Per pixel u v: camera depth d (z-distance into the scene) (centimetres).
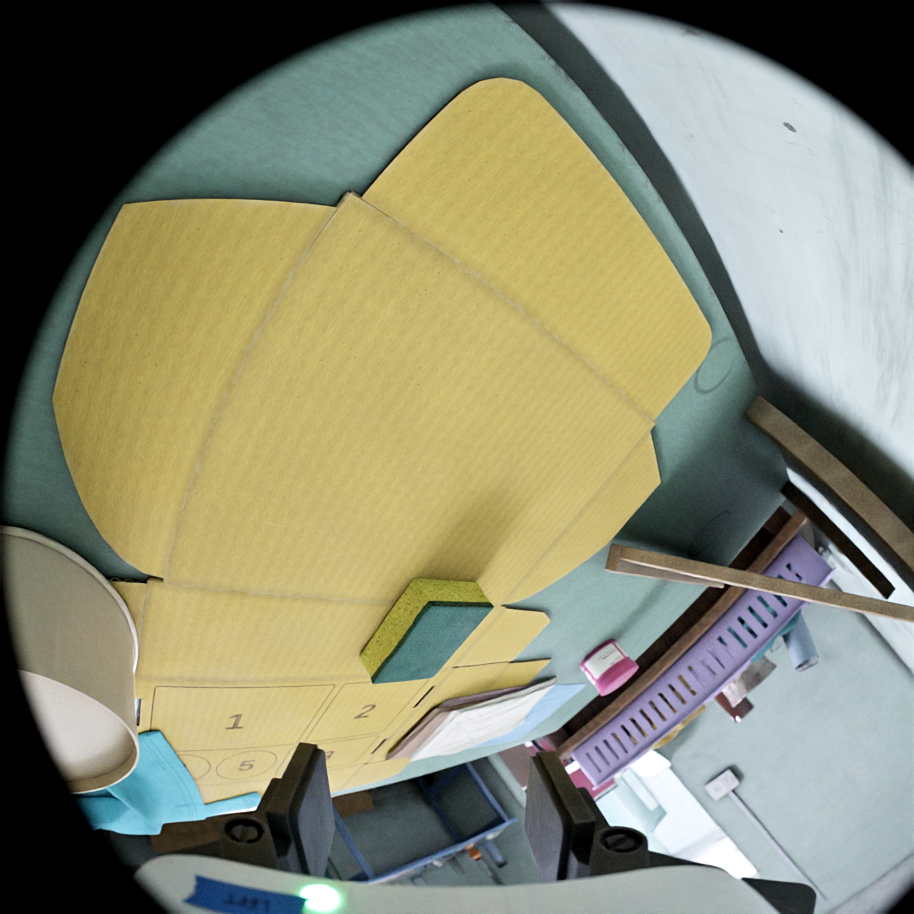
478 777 308.8
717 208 19.6
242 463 16.5
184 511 15.9
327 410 17.5
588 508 35.0
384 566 26.2
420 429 21.1
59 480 11.0
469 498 26.5
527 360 21.9
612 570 41.3
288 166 10.0
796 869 186.1
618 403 28.3
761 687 228.4
